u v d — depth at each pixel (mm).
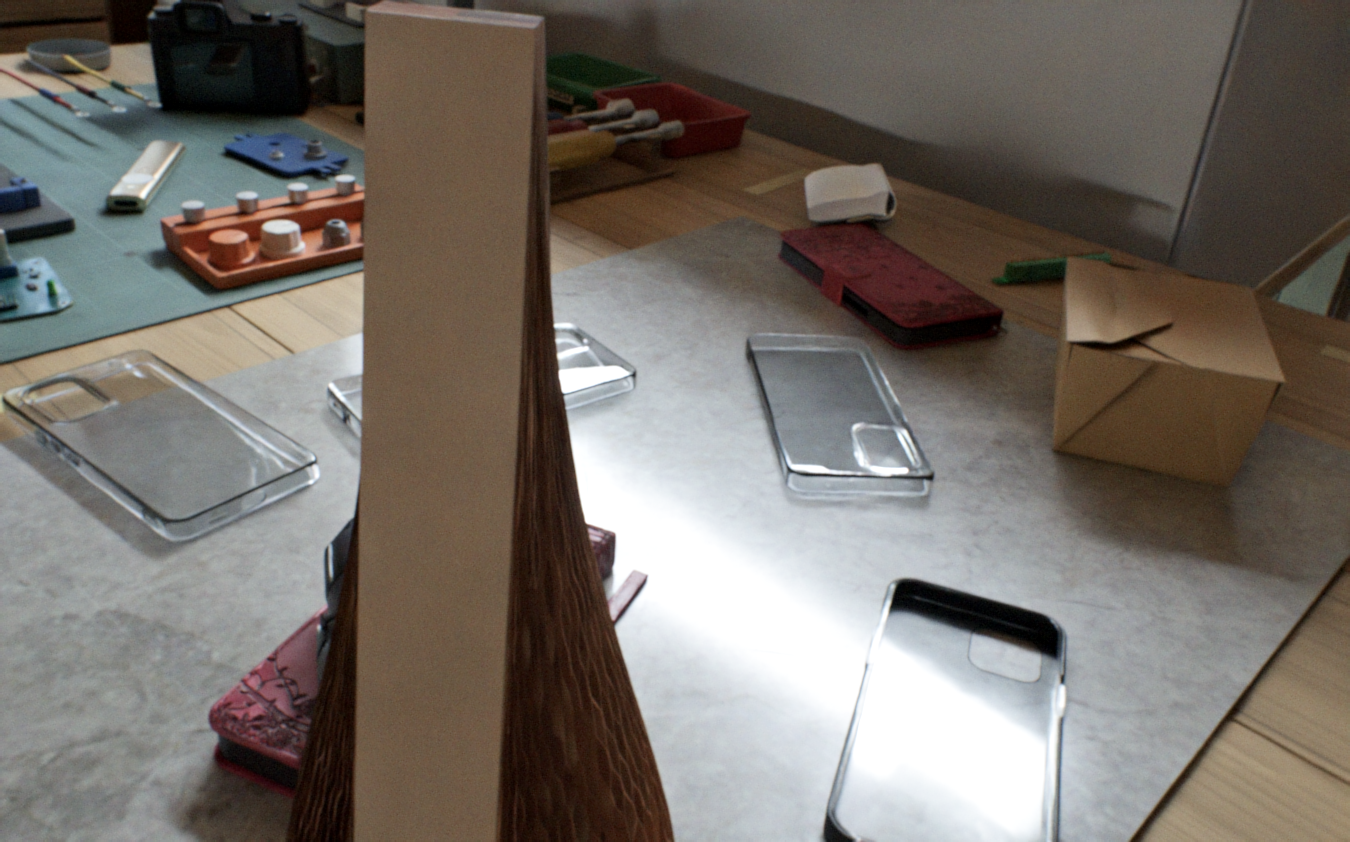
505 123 193
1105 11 948
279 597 474
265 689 402
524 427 210
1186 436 598
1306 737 453
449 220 197
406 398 205
